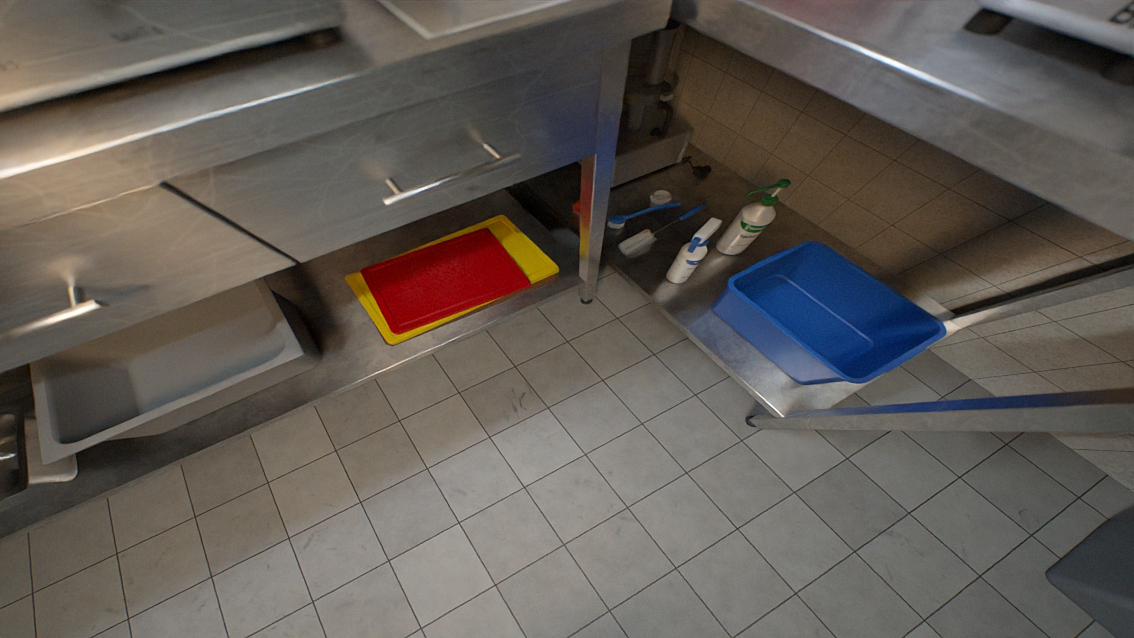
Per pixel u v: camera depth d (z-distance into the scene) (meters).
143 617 0.822
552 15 0.307
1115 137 0.216
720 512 0.885
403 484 0.936
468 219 1.102
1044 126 0.224
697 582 0.821
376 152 0.349
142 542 0.892
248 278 0.414
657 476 0.927
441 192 0.434
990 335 0.904
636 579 0.827
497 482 0.931
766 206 0.816
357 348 0.910
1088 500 0.873
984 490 0.890
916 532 0.853
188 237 0.338
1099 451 0.878
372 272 0.954
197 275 0.379
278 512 0.914
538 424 0.997
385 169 0.371
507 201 1.132
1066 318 0.764
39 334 0.355
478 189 0.459
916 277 0.957
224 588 0.843
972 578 0.809
